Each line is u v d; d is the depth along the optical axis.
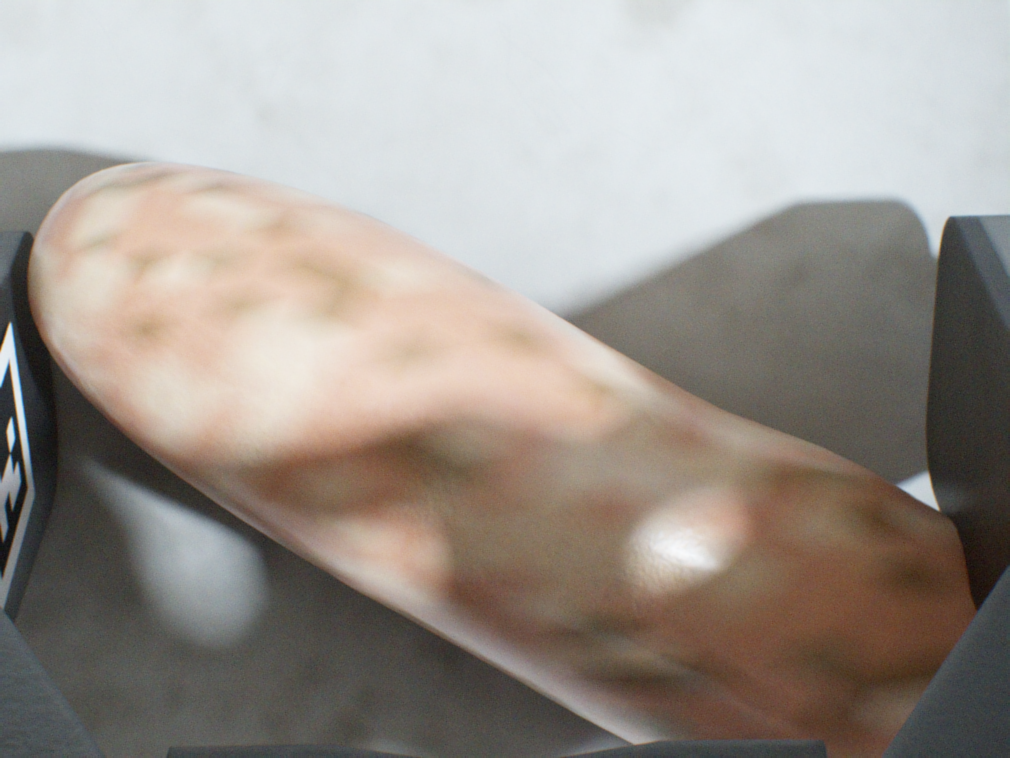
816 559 0.160
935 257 0.182
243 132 0.180
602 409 0.159
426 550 0.157
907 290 0.182
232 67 0.179
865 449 0.184
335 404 0.154
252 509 0.160
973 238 0.164
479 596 0.158
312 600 0.185
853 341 0.182
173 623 0.185
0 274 0.162
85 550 0.184
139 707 0.186
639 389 0.162
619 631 0.159
